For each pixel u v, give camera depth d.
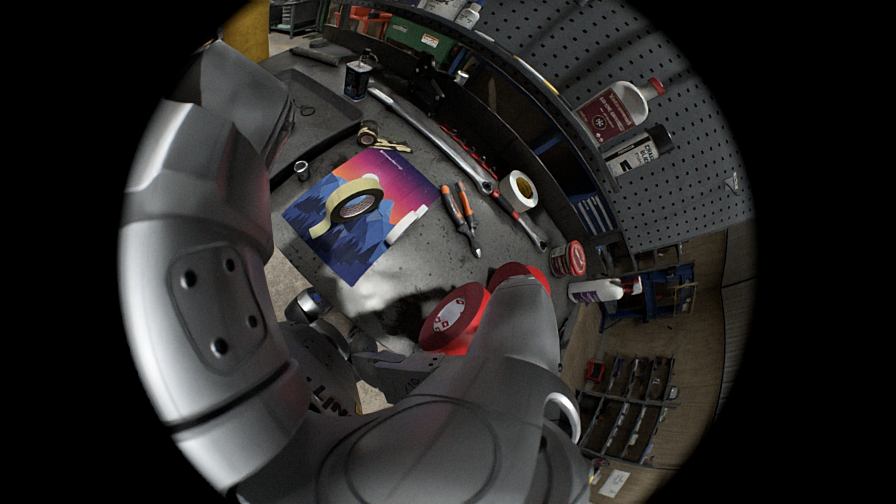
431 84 0.384
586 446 1.229
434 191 0.424
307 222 0.297
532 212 0.572
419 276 0.372
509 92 1.519
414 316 0.352
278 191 0.277
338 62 0.353
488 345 0.064
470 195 0.468
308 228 0.297
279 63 0.268
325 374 0.168
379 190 0.285
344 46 0.395
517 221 0.527
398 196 0.384
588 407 1.636
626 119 0.171
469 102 0.467
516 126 1.838
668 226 0.264
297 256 0.281
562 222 0.609
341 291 0.306
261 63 0.225
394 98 0.436
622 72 0.119
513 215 0.503
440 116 0.493
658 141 0.141
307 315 0.416
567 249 0.498
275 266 0.915
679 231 0.235
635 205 0.327
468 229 0.426
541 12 0.106
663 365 1.080
